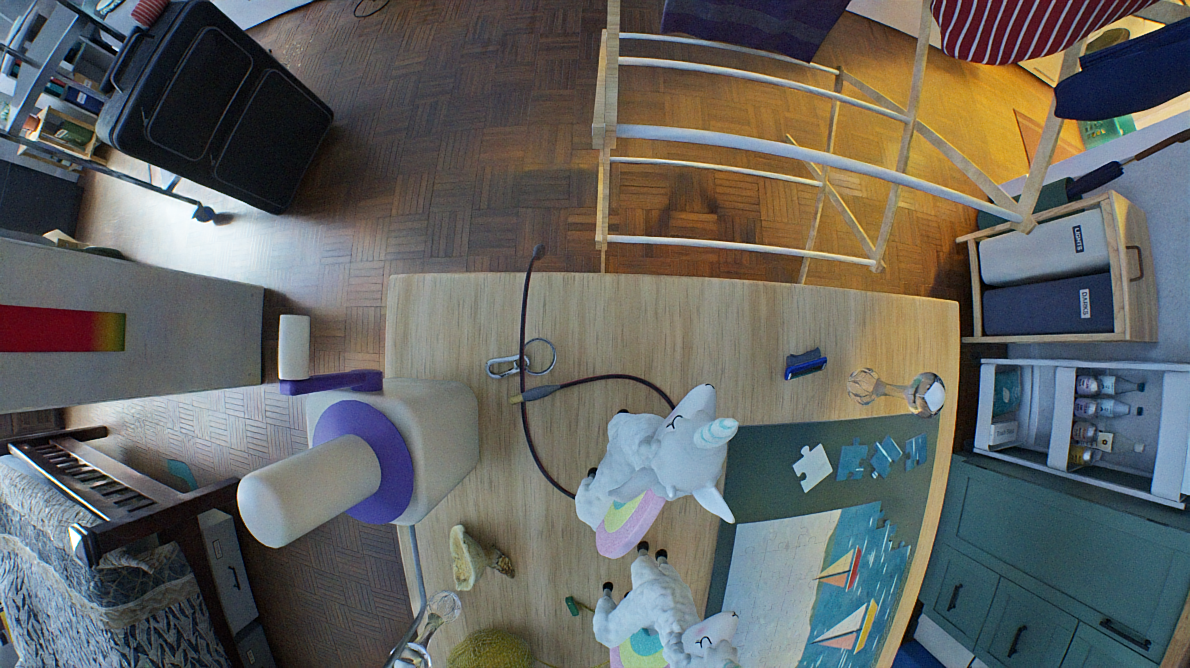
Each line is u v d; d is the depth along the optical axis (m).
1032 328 0.716
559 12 1.055
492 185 1.035
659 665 0.155
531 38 1.051
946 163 1.043
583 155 1.037
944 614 0.797
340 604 0.994
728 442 0.279
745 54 1.051
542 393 0.266
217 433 1.012
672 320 0.283
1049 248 0.634
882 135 1.044
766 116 1.043
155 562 0.516
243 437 1.012
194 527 0.753
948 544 0.883
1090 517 0.409
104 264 0.418
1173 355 0.361
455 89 1.046
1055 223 0.604
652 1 1.057
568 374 0.282
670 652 0.140
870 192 1.037
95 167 0.479
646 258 1.029
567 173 1.036
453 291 0.284
